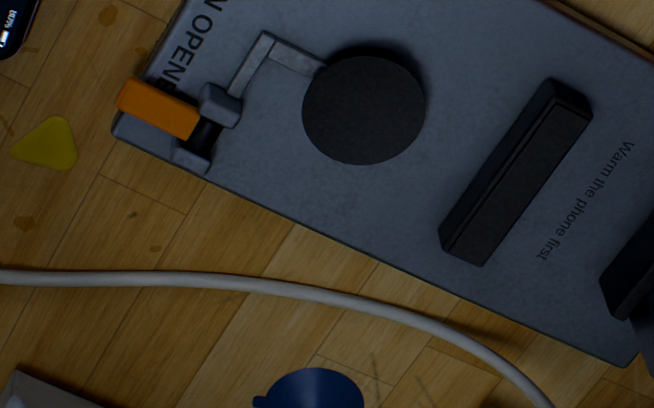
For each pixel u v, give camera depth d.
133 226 0.589
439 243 0.595
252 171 0.565
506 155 0.563
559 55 0.562
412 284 0.625
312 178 0.571
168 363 0.626
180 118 0.537
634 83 0.573
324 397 0.639
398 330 0.636
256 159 0.563
